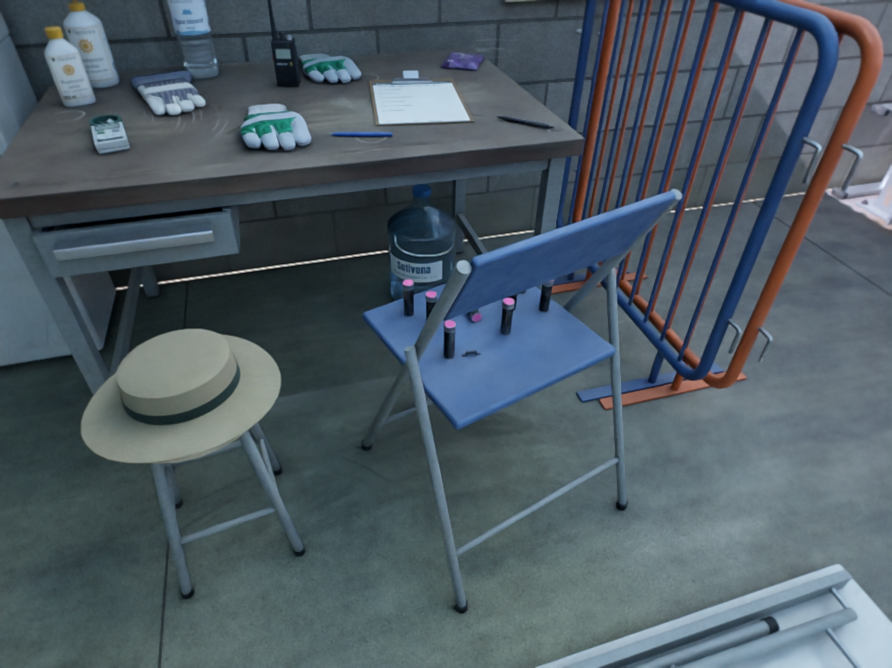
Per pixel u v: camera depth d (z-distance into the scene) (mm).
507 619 1217
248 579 1274
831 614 1159
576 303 1267
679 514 1416
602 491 1463
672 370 1808
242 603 1234
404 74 1584
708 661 1070
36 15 1555
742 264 1304
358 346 1872
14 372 1758
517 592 1261
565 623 1212
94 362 1341
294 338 1898
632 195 2489
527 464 1524
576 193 2084
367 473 1494
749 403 1704
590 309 2042
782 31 2208
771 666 1121
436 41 1881
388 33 1826
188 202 1183
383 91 1514
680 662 1090
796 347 1901
